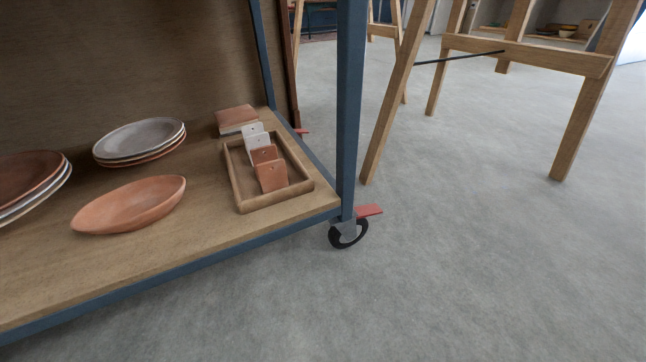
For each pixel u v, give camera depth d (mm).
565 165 652
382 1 3838
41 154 437
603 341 368
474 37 705
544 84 1412
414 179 718
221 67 626
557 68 555
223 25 572
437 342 381
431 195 659
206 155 496
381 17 3978
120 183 430
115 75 535
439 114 1089
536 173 721
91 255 305
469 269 480
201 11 537
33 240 328
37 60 463
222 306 439
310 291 458
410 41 486
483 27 2673
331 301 441
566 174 669
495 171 736
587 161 763
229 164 421
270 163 341
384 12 3887
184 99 632
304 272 490
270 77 654
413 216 601
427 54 2175
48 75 483
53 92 502
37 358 376
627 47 1610
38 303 255
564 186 669
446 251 516
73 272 286
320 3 2952
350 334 396
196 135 572
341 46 239
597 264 474
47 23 440
